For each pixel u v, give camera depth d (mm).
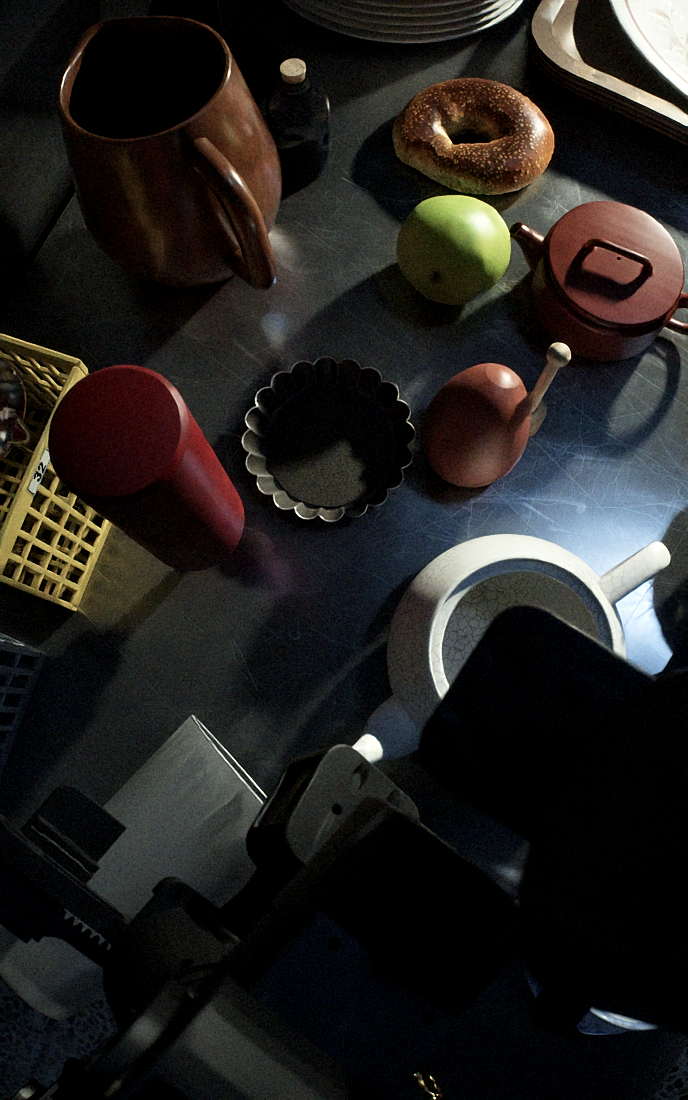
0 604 533
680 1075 1240
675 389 541
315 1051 160
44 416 549
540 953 145
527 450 538
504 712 203
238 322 559
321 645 522
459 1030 480
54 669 525
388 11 540
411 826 224
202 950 261
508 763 202
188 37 426
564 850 158
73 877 302
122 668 524
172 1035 153
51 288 569
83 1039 1292
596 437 538
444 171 553
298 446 541
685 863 123
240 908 287
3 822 289
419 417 544
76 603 526
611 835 146
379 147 578
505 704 203
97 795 512
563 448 537
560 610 511
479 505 533
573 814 162
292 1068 148
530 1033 477
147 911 297
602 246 490
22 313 566
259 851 290
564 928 143
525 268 559
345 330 555
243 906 287
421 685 444
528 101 553
